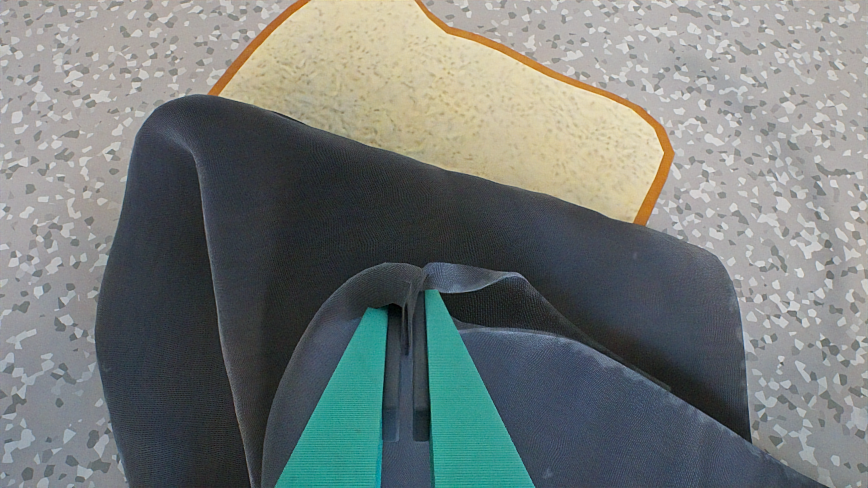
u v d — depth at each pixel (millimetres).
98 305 147
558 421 125
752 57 193
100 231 163
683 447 134
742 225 172
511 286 122
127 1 191
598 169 161
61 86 179
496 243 135
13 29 185
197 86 181
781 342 160
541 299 128
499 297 122
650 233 144
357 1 178
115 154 172
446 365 82
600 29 194
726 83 189
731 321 147
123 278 143
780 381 157
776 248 170
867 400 156
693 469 134
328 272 131
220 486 138
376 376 79
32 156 170
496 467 63
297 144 131
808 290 166
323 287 131
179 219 146
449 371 80
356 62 170
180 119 132
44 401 147
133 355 139
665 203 173
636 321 141
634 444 130
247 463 135
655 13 198
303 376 101
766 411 154
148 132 142
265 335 130
